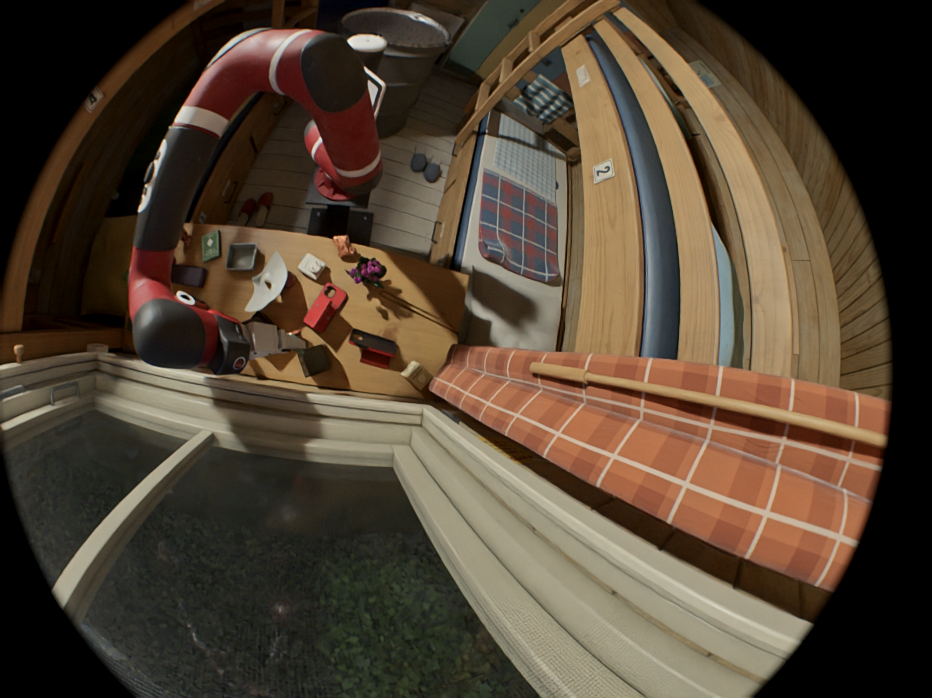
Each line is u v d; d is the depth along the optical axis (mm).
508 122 1236
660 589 91
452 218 1255
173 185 146
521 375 372
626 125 346
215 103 108
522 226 1343
